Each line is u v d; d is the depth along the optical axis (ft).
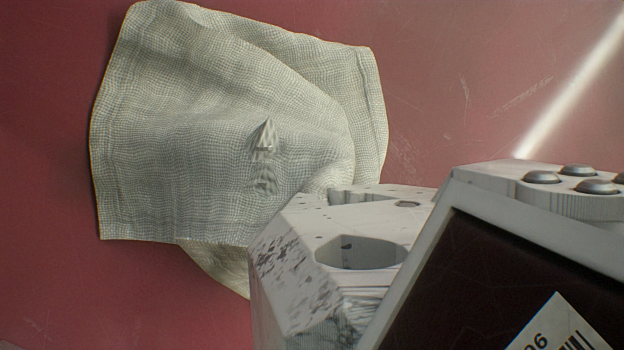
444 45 0.808
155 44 0.673
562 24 0.861
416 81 0.804
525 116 0.868
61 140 0.677
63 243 0.697
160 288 0.742
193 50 0.679
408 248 0.214
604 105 0.909
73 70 0.669
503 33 0.833
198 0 0.699
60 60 0.663
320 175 0.515
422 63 0.802
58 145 0.677
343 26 0.759
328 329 0.170
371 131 0.775
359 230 0.242
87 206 0.698
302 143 0.592
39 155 0.673
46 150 0.674
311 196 0.459
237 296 0.775
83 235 0.702
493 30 0.828
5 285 0.685
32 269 0.691
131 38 0.666
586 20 0.873
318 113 0.718
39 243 0.688
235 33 0.703
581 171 0.289
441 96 0.820
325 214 0.273
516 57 0.846
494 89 0.844
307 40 0.716
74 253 0.702
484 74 0.835
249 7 0.718
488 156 0.859
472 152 0.850
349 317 0.165
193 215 0.636
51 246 0.693
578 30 0.872
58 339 0.713
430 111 0.818
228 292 0.770
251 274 0.270
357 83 0.755
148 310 0.741
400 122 0.807
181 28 0.657
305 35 0.719
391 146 0.808
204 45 0.674
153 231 0.689
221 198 0.607
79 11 0.661
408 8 0.783
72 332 0.717
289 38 0.708
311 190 0.478
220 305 0.770
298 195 0.470
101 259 0.713
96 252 0.710
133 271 0.728
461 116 0.835
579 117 0.898
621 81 0.912
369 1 0.764
